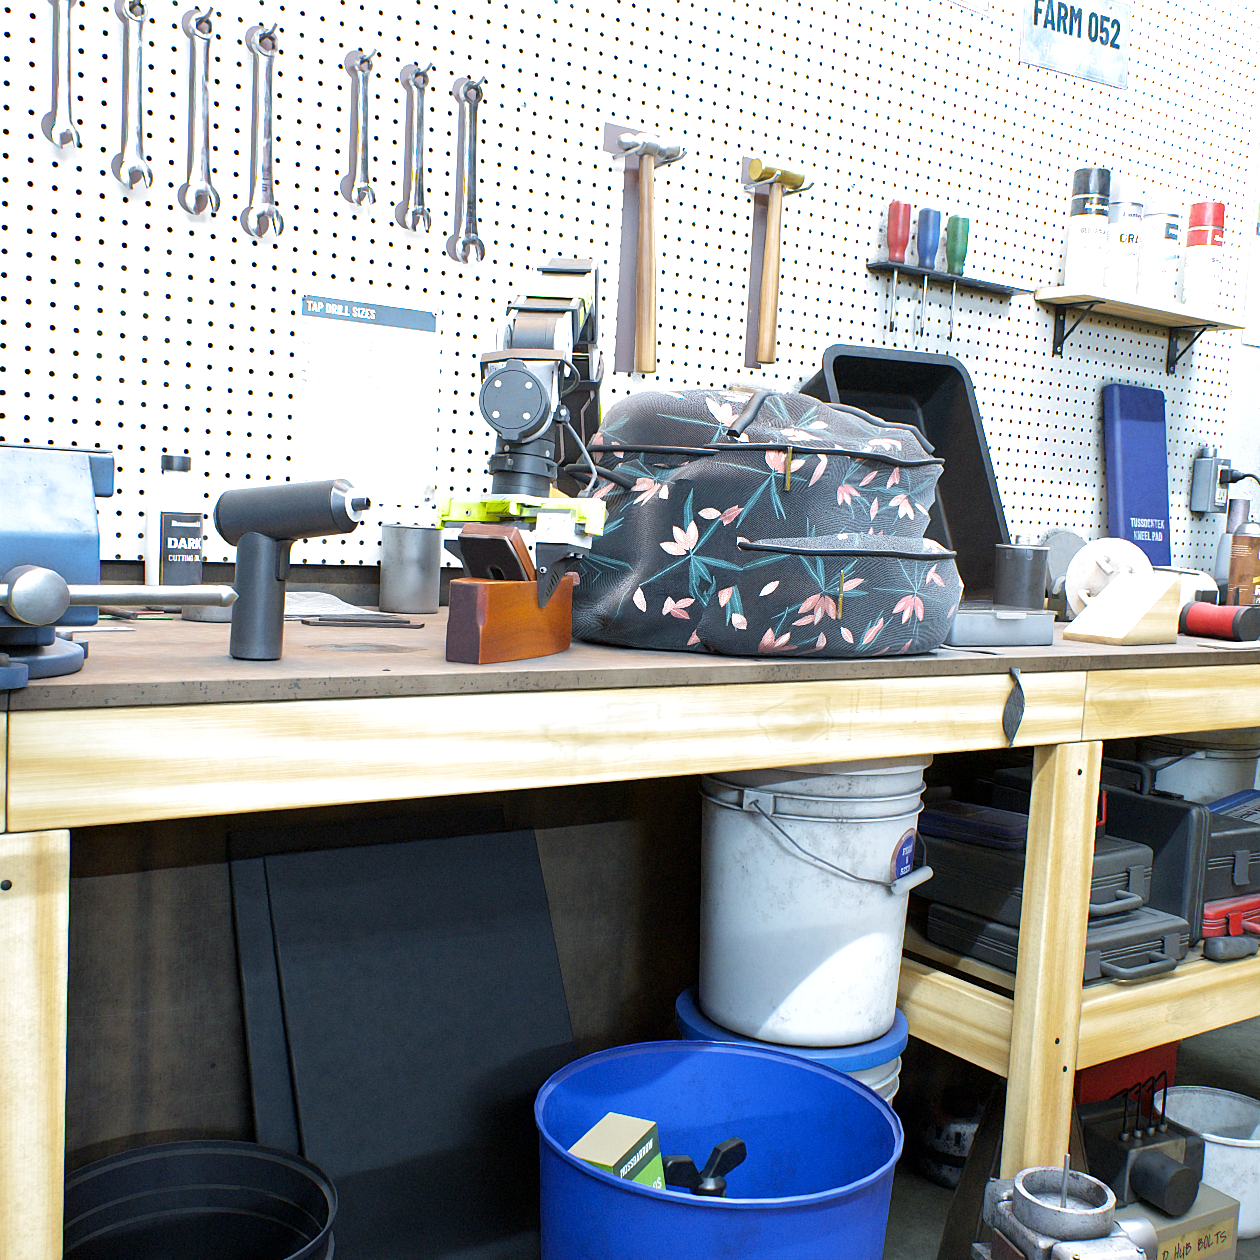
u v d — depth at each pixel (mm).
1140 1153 2070
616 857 2125
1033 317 2509
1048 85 2468
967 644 1709
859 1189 1373
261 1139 1687
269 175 1652
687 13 2009
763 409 1492
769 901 1735
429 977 1831
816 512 1475
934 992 1881
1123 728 1755
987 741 1606
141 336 1616
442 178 1814
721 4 2041
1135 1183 2055
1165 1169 2026
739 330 2124
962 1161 2289
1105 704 1728
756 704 1395
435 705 1186
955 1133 2295
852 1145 1615
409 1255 1694
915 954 2543
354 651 1306
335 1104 1707
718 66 2050
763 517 1444
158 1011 1737
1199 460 2825
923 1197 2278
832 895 1722
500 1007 1872
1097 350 2633
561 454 1687
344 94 1726
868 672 1479
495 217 1864
